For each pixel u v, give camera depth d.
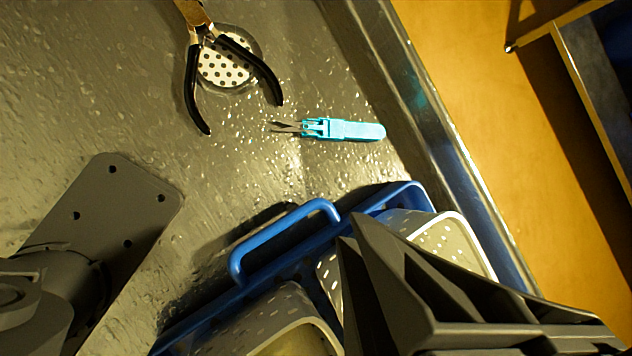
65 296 0.169
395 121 0.297
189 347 0.233
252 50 0.261
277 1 0.270
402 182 0.267
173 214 0.227
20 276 0.135
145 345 0.230
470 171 0.271
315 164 0.273
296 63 0.272
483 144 1.370
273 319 0.192
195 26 0.239
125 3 0.237
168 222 0.227
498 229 0.278
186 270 0.240
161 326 0.234
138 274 0.231
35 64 0.220
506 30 1.436
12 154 0.214
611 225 1.564
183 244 0.241
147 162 0.237
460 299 0.134
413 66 0.262
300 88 0.272
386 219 0.253
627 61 1.240
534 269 1.416
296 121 0.270
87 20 0.230
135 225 0.220
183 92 0.246
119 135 0.232
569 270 1.473
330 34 0.282
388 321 0.113
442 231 0.234
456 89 1.344
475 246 0.209
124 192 0.219
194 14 0.238
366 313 0.142
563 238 1.472
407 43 0.258
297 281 0.257
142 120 0.237
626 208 1.600
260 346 0.166
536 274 1.418
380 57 0.291
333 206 0.250
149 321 0.232
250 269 0.254
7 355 0.100
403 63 0.268
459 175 0.283
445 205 0.307
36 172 0.217
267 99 0.264
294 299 0.208
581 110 1.544
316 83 0.277
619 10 1.303
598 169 1.557
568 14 1.144
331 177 0.276
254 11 0.264
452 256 0.241
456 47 1.355
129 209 0.219
